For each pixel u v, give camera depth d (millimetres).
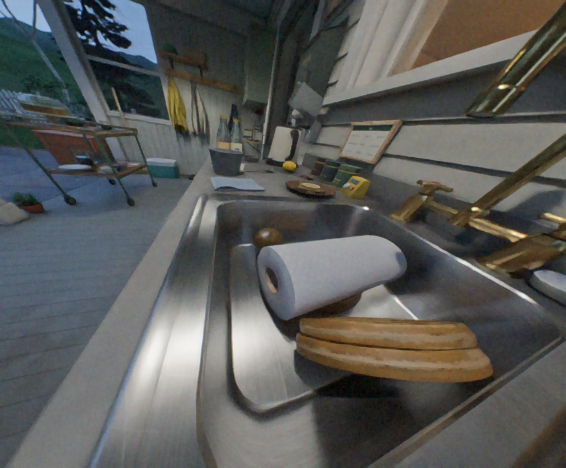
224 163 450
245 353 209
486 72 300
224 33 1871
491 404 97
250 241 412
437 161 378
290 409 166
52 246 1049
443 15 1454
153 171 2487
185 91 2140
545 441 87
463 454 78
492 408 95
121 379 84
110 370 86
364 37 539
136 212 1567
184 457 66
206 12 1706
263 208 353
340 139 690
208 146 2678
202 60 1876
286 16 1204
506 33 1521
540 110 249
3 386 524
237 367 195
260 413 164
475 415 91
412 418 96
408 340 120
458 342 123
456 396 106
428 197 323
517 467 77
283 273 186
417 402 112
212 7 1693
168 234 194
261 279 258
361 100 586
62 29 1579
